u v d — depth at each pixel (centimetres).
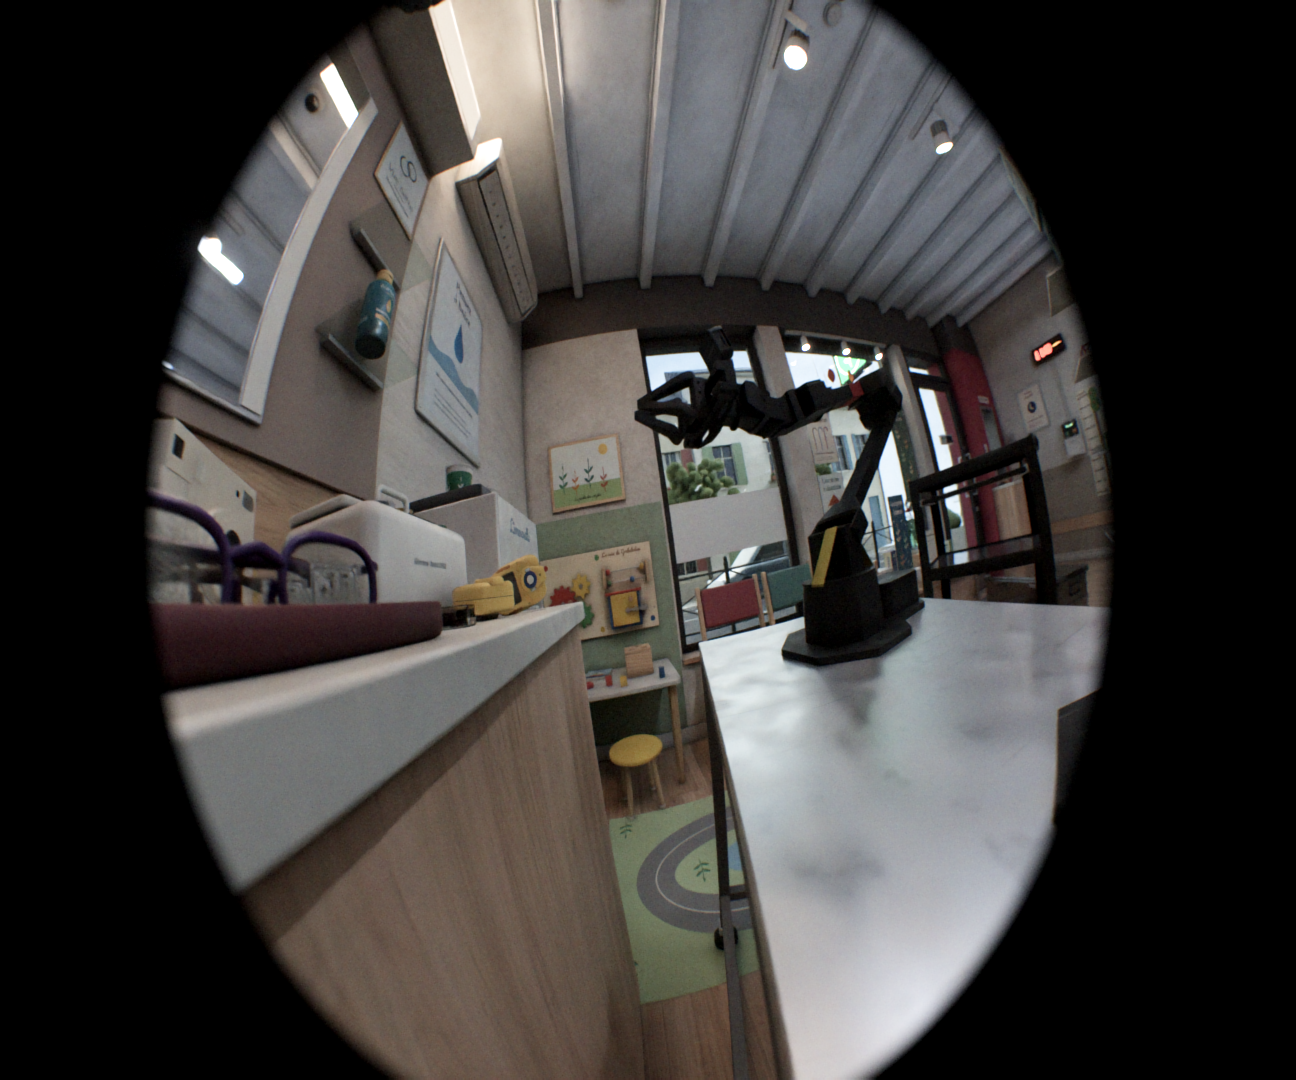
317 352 33.7
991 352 200.8
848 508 38.3
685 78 87.9
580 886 22.3
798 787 15.3
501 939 8.6
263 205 15.5
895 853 7.8
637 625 187.6
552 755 23.5
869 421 48.0
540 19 53.2
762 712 26.9
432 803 7.8
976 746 9.6
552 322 210.8
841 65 65.3
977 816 6.4
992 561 74.8
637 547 192.8
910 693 18.5
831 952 5.7
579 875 23.0
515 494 170.7
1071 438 111.0
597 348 209.2
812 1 43.8
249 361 19.7
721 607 180.3
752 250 196.9
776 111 98.1
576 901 20.0
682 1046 31.7
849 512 37.7
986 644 17.4
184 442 6.1
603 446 198.9
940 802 8.5
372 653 8.8
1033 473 54.9
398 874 5.2
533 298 169.3
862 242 171.7
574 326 210.8
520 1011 7.4
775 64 69.2
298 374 29.9
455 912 6.8
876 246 171.5
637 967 52.9
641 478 199.4
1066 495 128.0
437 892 6.4
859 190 130.0
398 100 38.6
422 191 60.2
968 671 16.0
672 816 116.7
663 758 168.7
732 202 148.9
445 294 85.9
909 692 18.7
